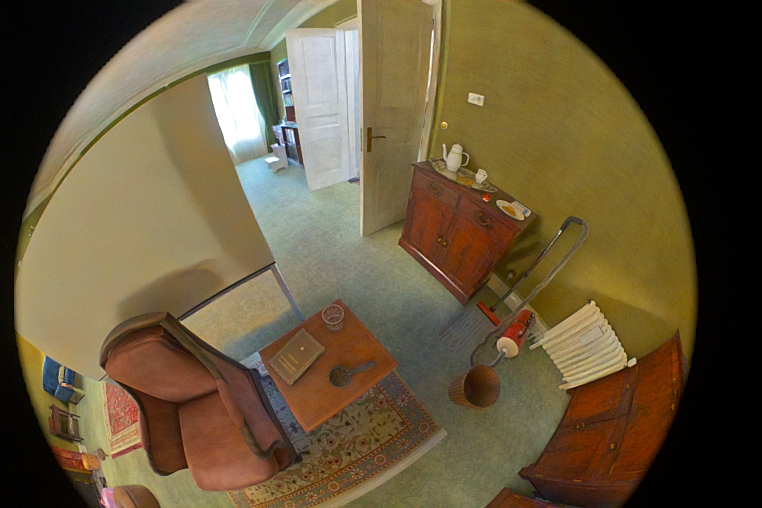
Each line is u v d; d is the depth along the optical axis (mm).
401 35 494
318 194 2529
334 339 781
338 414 1117
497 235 969
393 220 2070
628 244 358
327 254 1867
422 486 824
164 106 186
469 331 1403
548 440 809
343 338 783
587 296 766
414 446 982
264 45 1482
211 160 412
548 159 639
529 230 1040
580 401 735
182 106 225
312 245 1944
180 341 520
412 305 1546
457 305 1534
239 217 623
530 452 802
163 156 296
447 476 842
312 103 1572
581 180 512
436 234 1426
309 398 654
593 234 591
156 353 442
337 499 796
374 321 1480
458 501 715
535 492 555
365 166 1343
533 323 1186
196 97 232
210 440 630
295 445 996
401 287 1643
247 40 1042
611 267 528
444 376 1230
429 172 1123
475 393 1098
